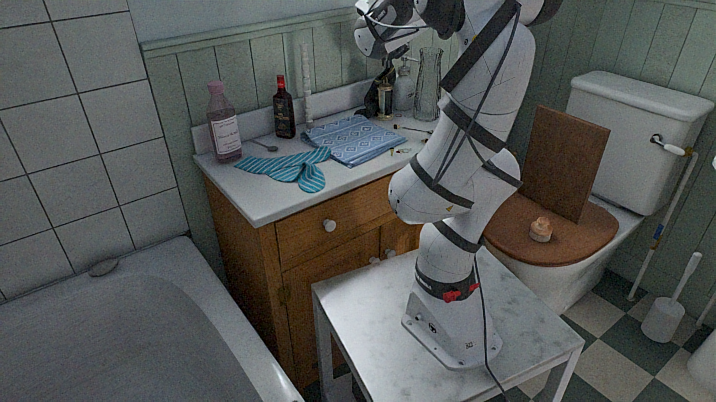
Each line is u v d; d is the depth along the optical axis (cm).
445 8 61.3
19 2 88.0
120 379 129.3
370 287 107.7
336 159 118.7
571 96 165.5
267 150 123.7
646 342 166.7
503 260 149.0
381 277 110.4
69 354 119.0
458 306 89.8
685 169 160.4
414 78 161.0
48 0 90.5
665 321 161.3
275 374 94.0
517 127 211.7
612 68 168.6
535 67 193.7
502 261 149.9
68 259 116.4
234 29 113.6
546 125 147.8
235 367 101.2
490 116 65.5
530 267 143.1
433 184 72.5
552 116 144.9
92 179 111.0
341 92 140.7
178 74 111.7
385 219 128.4
